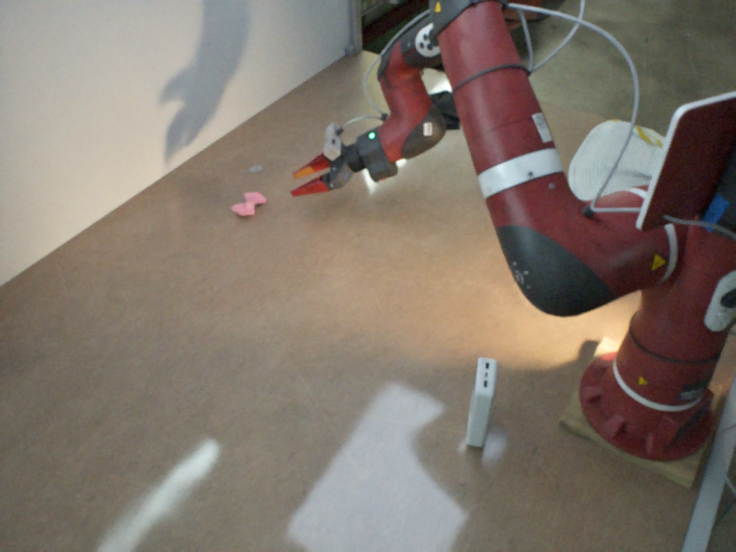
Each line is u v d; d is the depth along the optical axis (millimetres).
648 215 708
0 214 1214
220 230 1385
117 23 1274
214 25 1494
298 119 1717
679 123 625
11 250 1263
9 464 983
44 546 889
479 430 952
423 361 1116
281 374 1101
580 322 1174
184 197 1474
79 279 1282
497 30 770
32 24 1128
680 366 864
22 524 913
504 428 1015
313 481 955
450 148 1601
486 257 1306
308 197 1465
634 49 3916
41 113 1208
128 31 1303
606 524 898
